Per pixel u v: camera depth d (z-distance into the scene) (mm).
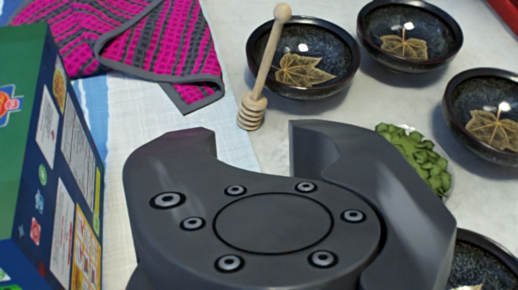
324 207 95
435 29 420
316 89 343
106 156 345
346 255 79
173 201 100
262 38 393
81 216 254
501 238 312
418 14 427
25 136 186
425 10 422
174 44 410
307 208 95
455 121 326
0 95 201
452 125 332
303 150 157
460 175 346
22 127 189
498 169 350
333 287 75
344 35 387
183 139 148
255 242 84
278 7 287
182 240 86
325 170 112
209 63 395
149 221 93
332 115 380
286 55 404
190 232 89
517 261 258
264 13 468
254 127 364
